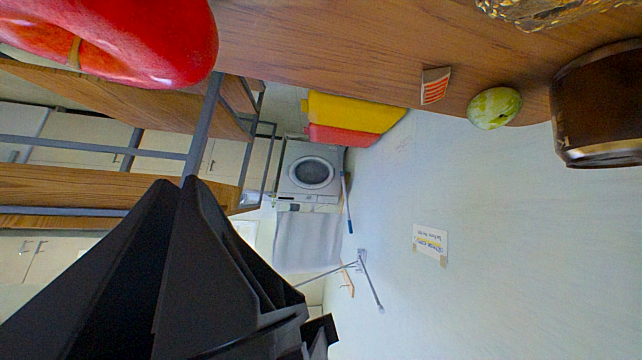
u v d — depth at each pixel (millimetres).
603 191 194
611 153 110
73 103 1436
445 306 376
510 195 284
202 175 1629
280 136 1904
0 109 1393
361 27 120
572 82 128
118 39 68
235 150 1725
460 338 332
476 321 307
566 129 128
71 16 60
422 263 468
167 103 594
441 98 192
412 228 536
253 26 124
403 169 647
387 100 202
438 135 482
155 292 60
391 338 559
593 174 202
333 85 181
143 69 83
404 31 121
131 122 784
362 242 987
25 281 1436
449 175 420
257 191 1691
